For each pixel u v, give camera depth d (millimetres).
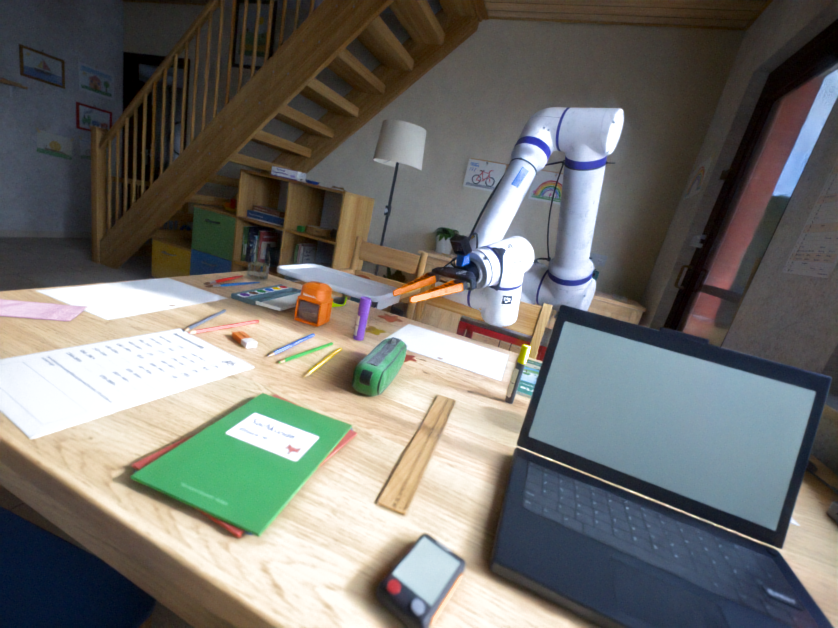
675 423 509
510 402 744
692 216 2214
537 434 556
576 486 502
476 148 3000
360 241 1810
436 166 3139
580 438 539
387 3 2208
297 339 828
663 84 2502
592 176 1151
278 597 305
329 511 398
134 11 4014
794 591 406
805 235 1130
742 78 2116
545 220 2907
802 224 1169
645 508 488
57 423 434
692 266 2135
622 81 2580
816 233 1084
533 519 426
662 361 522
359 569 343
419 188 3223
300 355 743
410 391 704
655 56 2492
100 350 607
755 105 2010
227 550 333
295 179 2841
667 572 394
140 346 647
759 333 1211
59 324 663
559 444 546
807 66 1571
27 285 2706
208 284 1076
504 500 449
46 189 3913
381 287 1489
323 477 444
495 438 609
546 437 552
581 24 2609
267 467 423
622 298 2556
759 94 1997
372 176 3360
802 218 1179
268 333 826
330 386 657
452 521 421
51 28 3596
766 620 363
